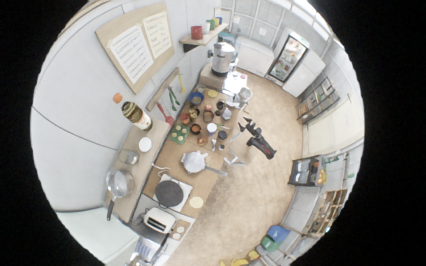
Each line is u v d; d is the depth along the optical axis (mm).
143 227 588
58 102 92
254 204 1454
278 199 1416
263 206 1409
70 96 139
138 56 352
